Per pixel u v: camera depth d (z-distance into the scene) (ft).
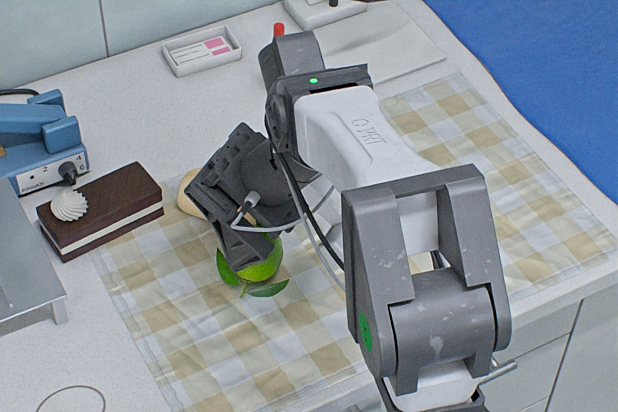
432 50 4.646
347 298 2.597
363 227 2.408
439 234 2.568
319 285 3.876
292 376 3.637
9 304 3.606
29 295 3.653
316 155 2.946
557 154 4.299
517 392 4.602
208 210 3.518
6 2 4.222
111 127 4.361
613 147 4.316
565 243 4.012
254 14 4.811
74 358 3.674
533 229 4.052
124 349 3.699
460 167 2.505
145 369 3.650
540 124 4.387
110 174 4.010
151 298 3.831
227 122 4.387
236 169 3.527
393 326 2.429
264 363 3.668
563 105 4.463
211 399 3.578
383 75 4.544
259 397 3.585
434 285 2.474
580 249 3.995
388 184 2.469
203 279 3.887
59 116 4.055
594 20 4.805
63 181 4.176
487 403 4.532
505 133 4.364
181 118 4.398
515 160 4.272
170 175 4.203
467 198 2.451
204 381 3.621
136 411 3.549
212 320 3.776
